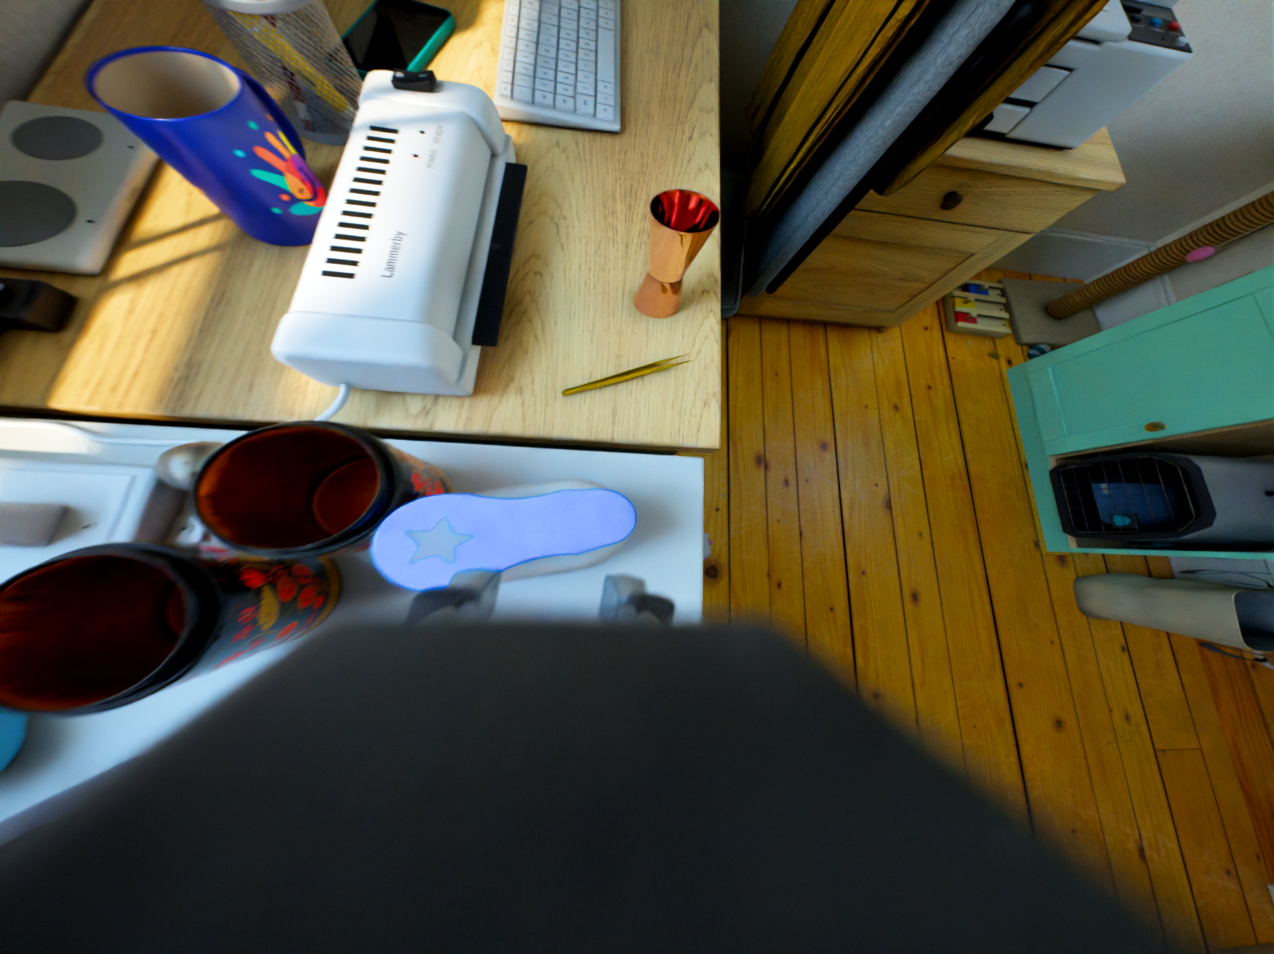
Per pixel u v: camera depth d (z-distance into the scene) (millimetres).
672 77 429
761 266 632
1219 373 865
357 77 340
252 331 296
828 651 1012
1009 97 633
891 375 1268
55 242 281
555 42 393
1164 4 596
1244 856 1008
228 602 166
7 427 246
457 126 290
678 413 323
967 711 1016
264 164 260
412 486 197
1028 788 985
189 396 278
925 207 797
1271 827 1031
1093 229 1279
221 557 178
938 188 754
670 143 403
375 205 263
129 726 215
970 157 683
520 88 367
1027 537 1174
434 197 271
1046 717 1038
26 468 221
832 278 1029
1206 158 1038
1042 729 1028
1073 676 1077
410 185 271
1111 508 1115
